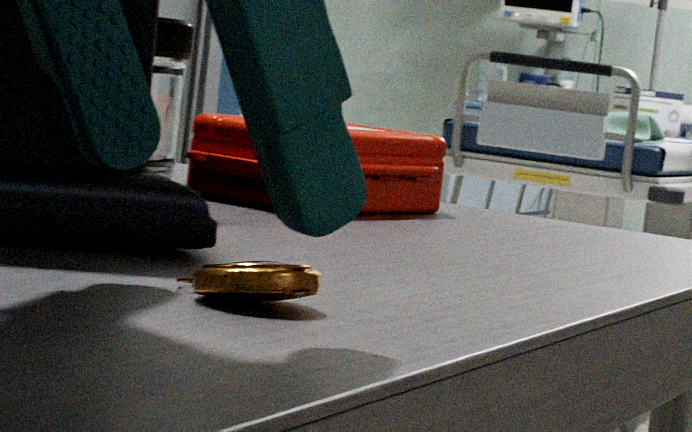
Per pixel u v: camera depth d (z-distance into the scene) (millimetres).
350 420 352
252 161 717
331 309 461
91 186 520
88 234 516
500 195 6741
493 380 431
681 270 680
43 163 530
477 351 422
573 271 628
